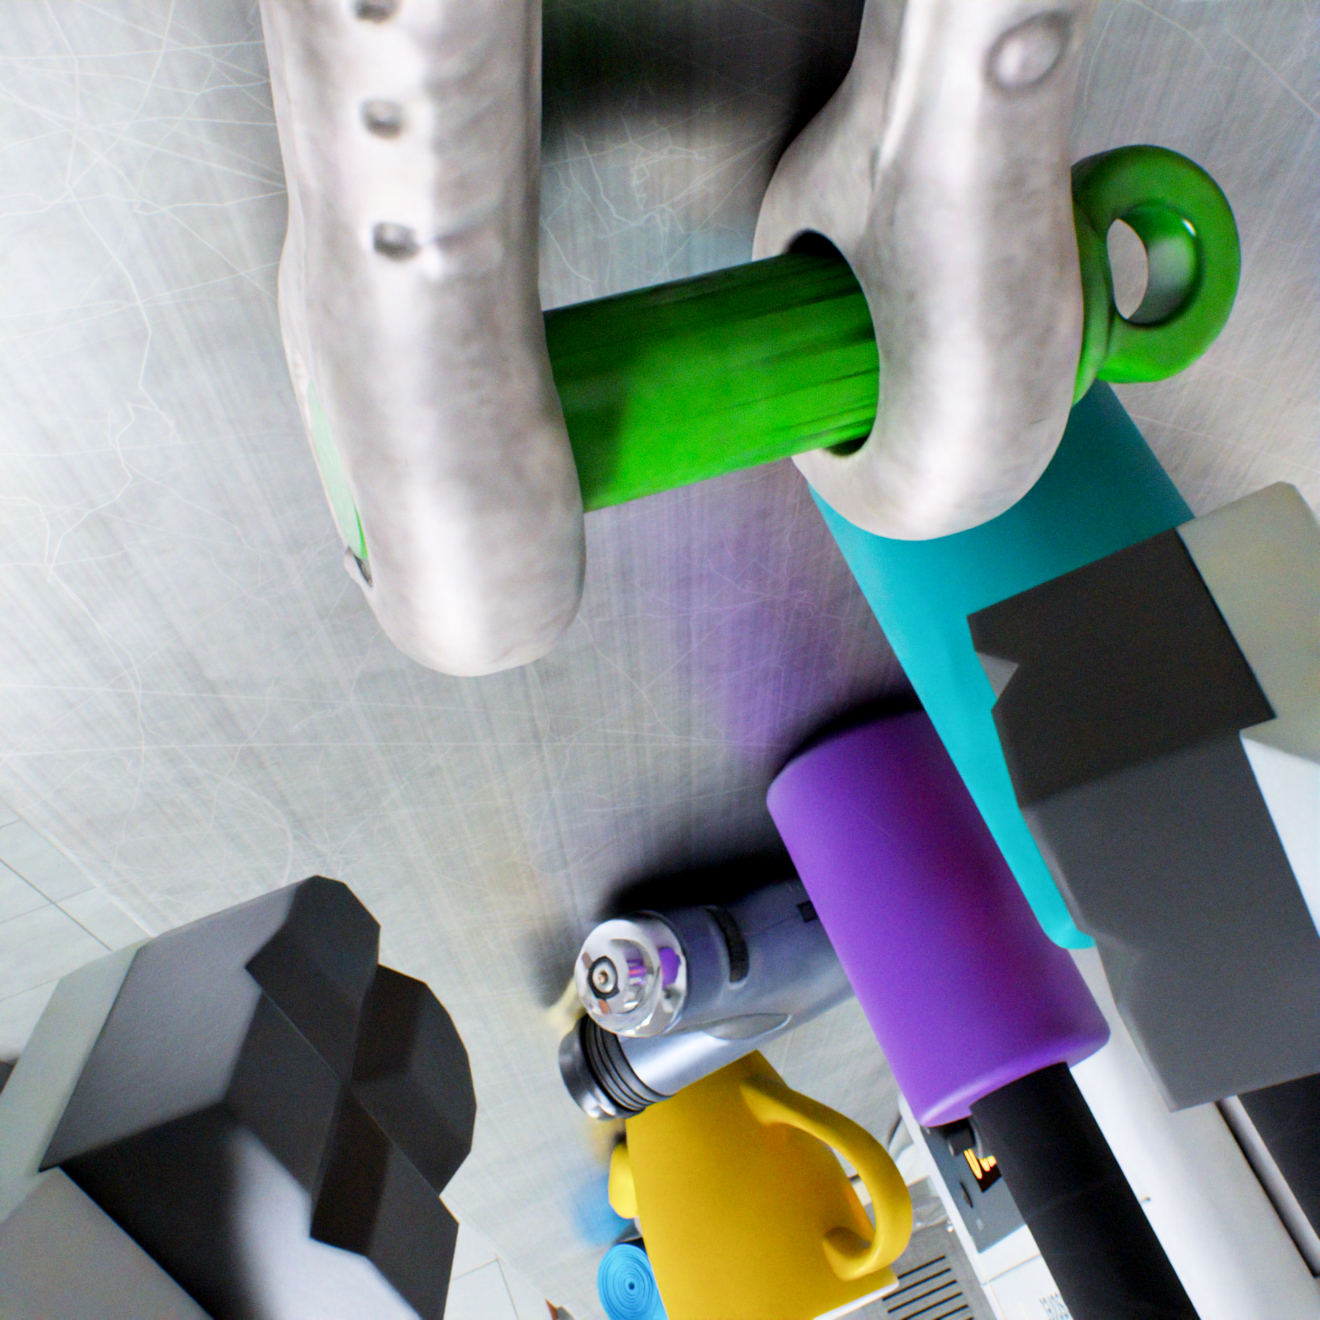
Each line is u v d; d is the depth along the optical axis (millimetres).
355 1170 76
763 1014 457
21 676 227
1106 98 212
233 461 204
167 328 179
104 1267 70
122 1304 71
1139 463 232
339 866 332
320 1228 72
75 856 281
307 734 276
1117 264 249
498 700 294
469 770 316
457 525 151
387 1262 74
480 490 150
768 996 443
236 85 155
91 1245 70
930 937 352
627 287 205
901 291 168
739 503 266
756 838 430
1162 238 201
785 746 377
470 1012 464
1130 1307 330
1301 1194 207
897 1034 355
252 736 269
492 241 141
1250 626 61
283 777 286
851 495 190
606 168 185
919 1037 350
